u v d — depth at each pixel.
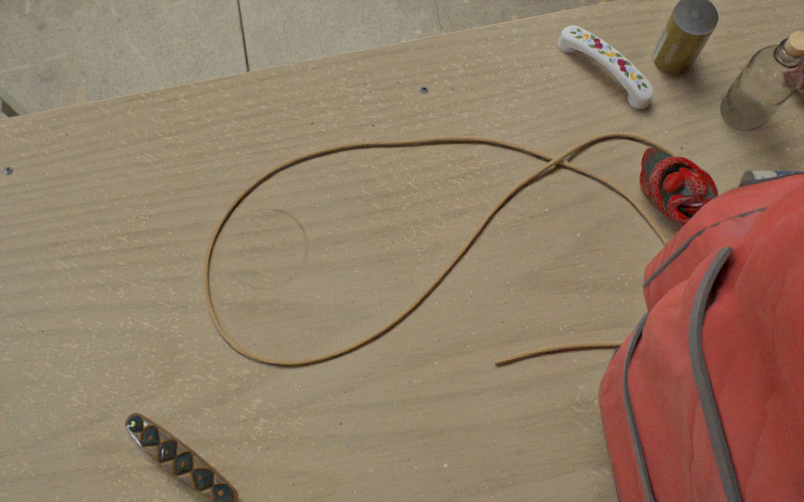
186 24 1.601
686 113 0.614
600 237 0.584
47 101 1.554
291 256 0.588
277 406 0.552
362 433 0.544
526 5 1.587
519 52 0.637
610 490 0.526
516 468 0.533
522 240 0.585
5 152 0.625
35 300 0.584
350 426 0.546
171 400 0.556
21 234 0.601
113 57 1.582
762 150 0.602
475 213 0.594
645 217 0.584
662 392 0.381
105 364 0.566
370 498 0.530
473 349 0.560
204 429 0.549
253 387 0.557
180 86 0.639
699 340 0.309
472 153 0.610
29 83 1.569
